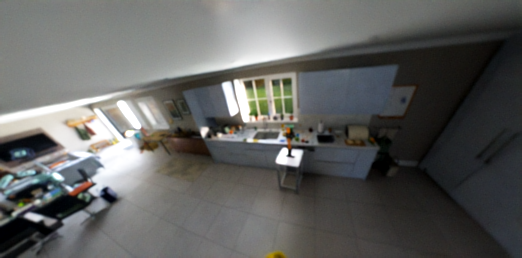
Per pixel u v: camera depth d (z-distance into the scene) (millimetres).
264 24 377
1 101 670
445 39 1394
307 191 2426
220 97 2626
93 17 184
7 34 172
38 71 351
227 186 2820
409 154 2403
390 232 1608
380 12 375
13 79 366
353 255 1477
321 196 2282
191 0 199
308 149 2401
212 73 2683
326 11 332
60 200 1937
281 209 2186
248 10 271
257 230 1926
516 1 366
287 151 2183
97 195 2970
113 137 6464
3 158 3713
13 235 1676
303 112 2282
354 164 2274
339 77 1800
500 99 1308
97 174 3957
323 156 2387
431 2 325
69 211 2114
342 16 384
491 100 1384
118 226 2220
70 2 146
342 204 2080
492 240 1329
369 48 1690
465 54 1443
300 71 2215
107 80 798
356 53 1813
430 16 461
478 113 1509
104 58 379
